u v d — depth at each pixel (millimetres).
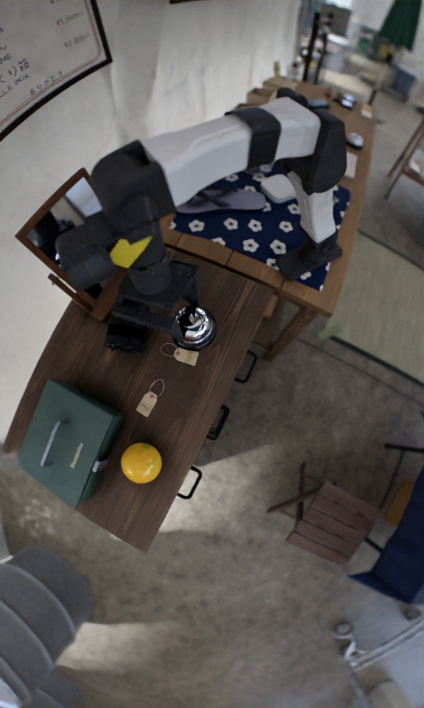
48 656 507
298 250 619
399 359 1296
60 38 166
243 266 624
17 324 560
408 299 1372
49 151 390
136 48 366
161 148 185
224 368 512
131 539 444
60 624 712
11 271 479
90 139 476
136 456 412
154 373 514
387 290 1387
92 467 412
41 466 408
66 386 461
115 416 445
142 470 405
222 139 185
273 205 666
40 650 501
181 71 539
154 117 607
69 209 341
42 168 402
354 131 772
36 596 743
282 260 613
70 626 760
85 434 420
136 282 327
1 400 574
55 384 440
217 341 524
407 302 1368
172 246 649
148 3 239
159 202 213
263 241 638
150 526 450
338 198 672
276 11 563
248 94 695
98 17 170
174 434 488
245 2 389
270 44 787
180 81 576
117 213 200
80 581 1054
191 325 415
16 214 410
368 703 333
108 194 185
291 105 187
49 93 243
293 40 900
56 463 409
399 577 546
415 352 1301
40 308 620
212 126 186
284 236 641
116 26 261
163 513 455
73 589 963
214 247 639
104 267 263
